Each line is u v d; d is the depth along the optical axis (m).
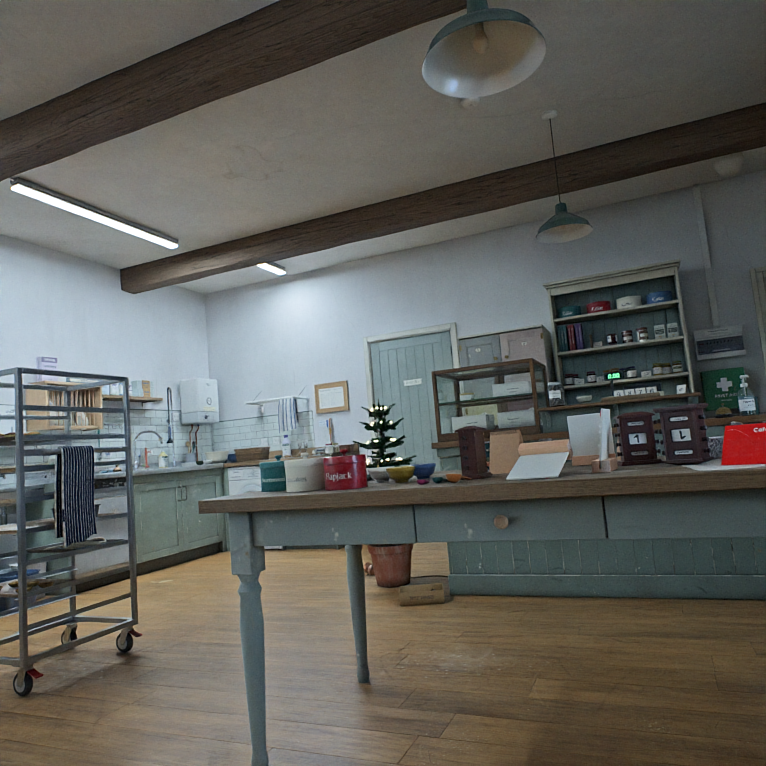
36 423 5.088
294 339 6.918
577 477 1.473
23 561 2.626
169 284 6.196
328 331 6.748
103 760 1.963
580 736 1.857
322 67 3.292
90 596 4.614
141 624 3.649
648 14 3.090
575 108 3.926
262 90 3.452
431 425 6.201
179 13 2.812
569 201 5.491
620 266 5.573
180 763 1.900
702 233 5.293
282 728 2.085
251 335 7.158
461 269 6.179
